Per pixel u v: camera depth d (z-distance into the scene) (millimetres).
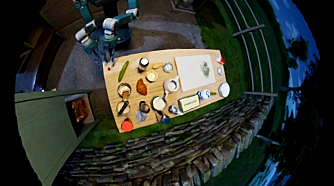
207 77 997
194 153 1079
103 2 382
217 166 808
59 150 274
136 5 484
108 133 1361
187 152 1103
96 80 1247
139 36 1434
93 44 411
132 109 772
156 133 1608
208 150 1072
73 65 1037
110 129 1374
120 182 700
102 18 1115
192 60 918
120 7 1203
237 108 1898
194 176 742
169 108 823
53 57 773
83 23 964
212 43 2004
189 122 1860
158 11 1492
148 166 969
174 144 1308
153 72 785
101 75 1274
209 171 749
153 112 837
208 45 1958
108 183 645
